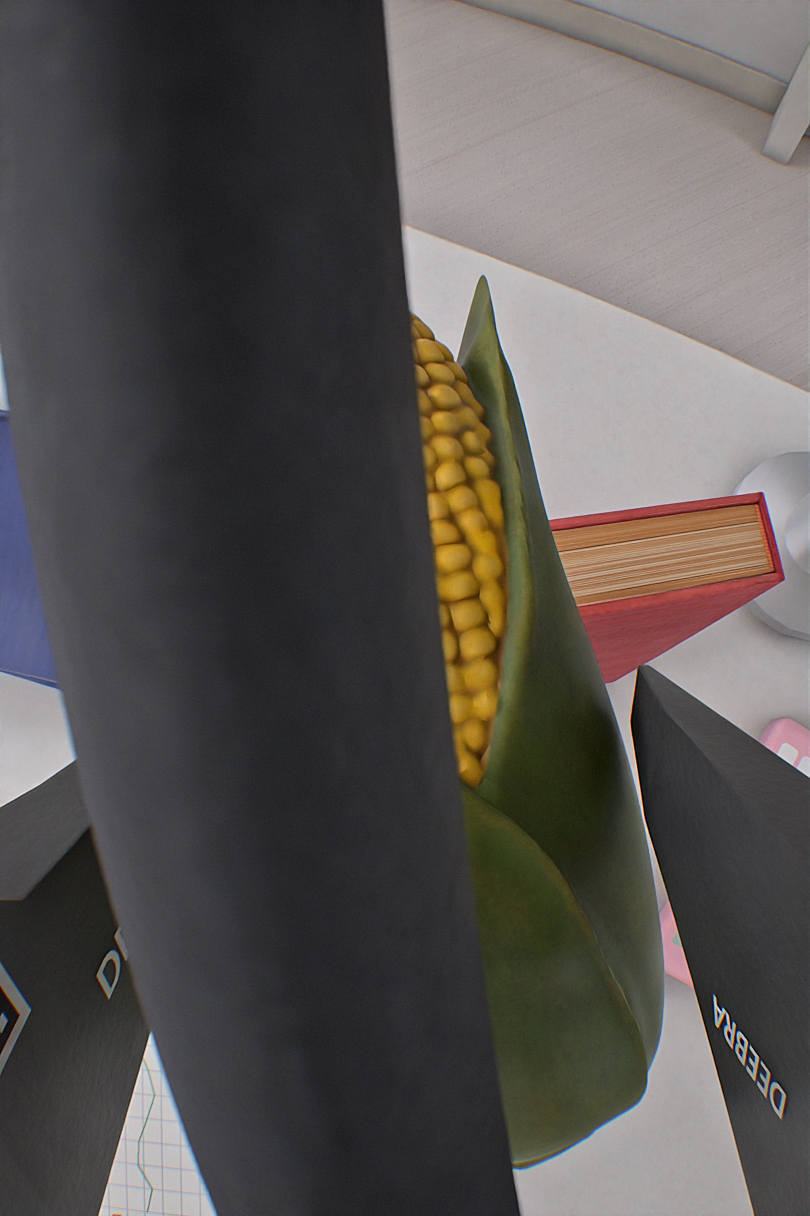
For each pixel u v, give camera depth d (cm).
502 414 12.1
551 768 10.8
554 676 11.1
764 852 8.3
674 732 10.5
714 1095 38.2
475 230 168.2
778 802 8.6
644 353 46.9
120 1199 36.1
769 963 8.2
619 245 167.4
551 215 169.0
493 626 10.9
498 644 10.9
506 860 10.3
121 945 9.1
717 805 9.4
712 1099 38.1
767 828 8.2
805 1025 7.4
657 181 171.2
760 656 43.1
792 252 167.4
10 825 8.3
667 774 10.8
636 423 45.9
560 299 47.7
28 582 40.9
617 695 42.7
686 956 10.3
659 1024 12.2
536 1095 10.7
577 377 46.6
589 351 46.9
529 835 10.4
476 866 10.2
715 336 162.7
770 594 42.3
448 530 11.0
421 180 171.2
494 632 10.9
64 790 9.0
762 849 8.3
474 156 172.6
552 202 169.8
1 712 42.7
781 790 8.8
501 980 10.3
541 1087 10.7
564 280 165.5
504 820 10.2
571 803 10.9
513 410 12.3
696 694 42.7
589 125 174.6
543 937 10.3
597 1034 10.9
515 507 11.5
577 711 11.3
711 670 42.9
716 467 45.4
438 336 47.2
